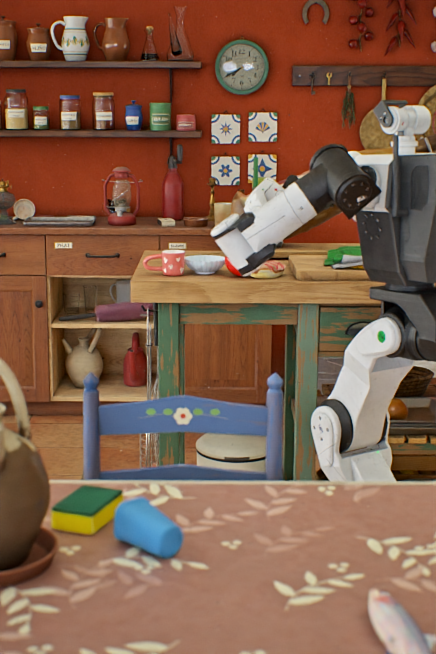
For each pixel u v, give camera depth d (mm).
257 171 4688
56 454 4302
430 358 2515
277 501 1786
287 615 1402
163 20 4838
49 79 4894
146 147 4959
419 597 1453
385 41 4857
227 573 1523
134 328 5127
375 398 2733
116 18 4693
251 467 3221
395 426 3163
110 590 1469
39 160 4973
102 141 4954
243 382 4759
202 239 4618
